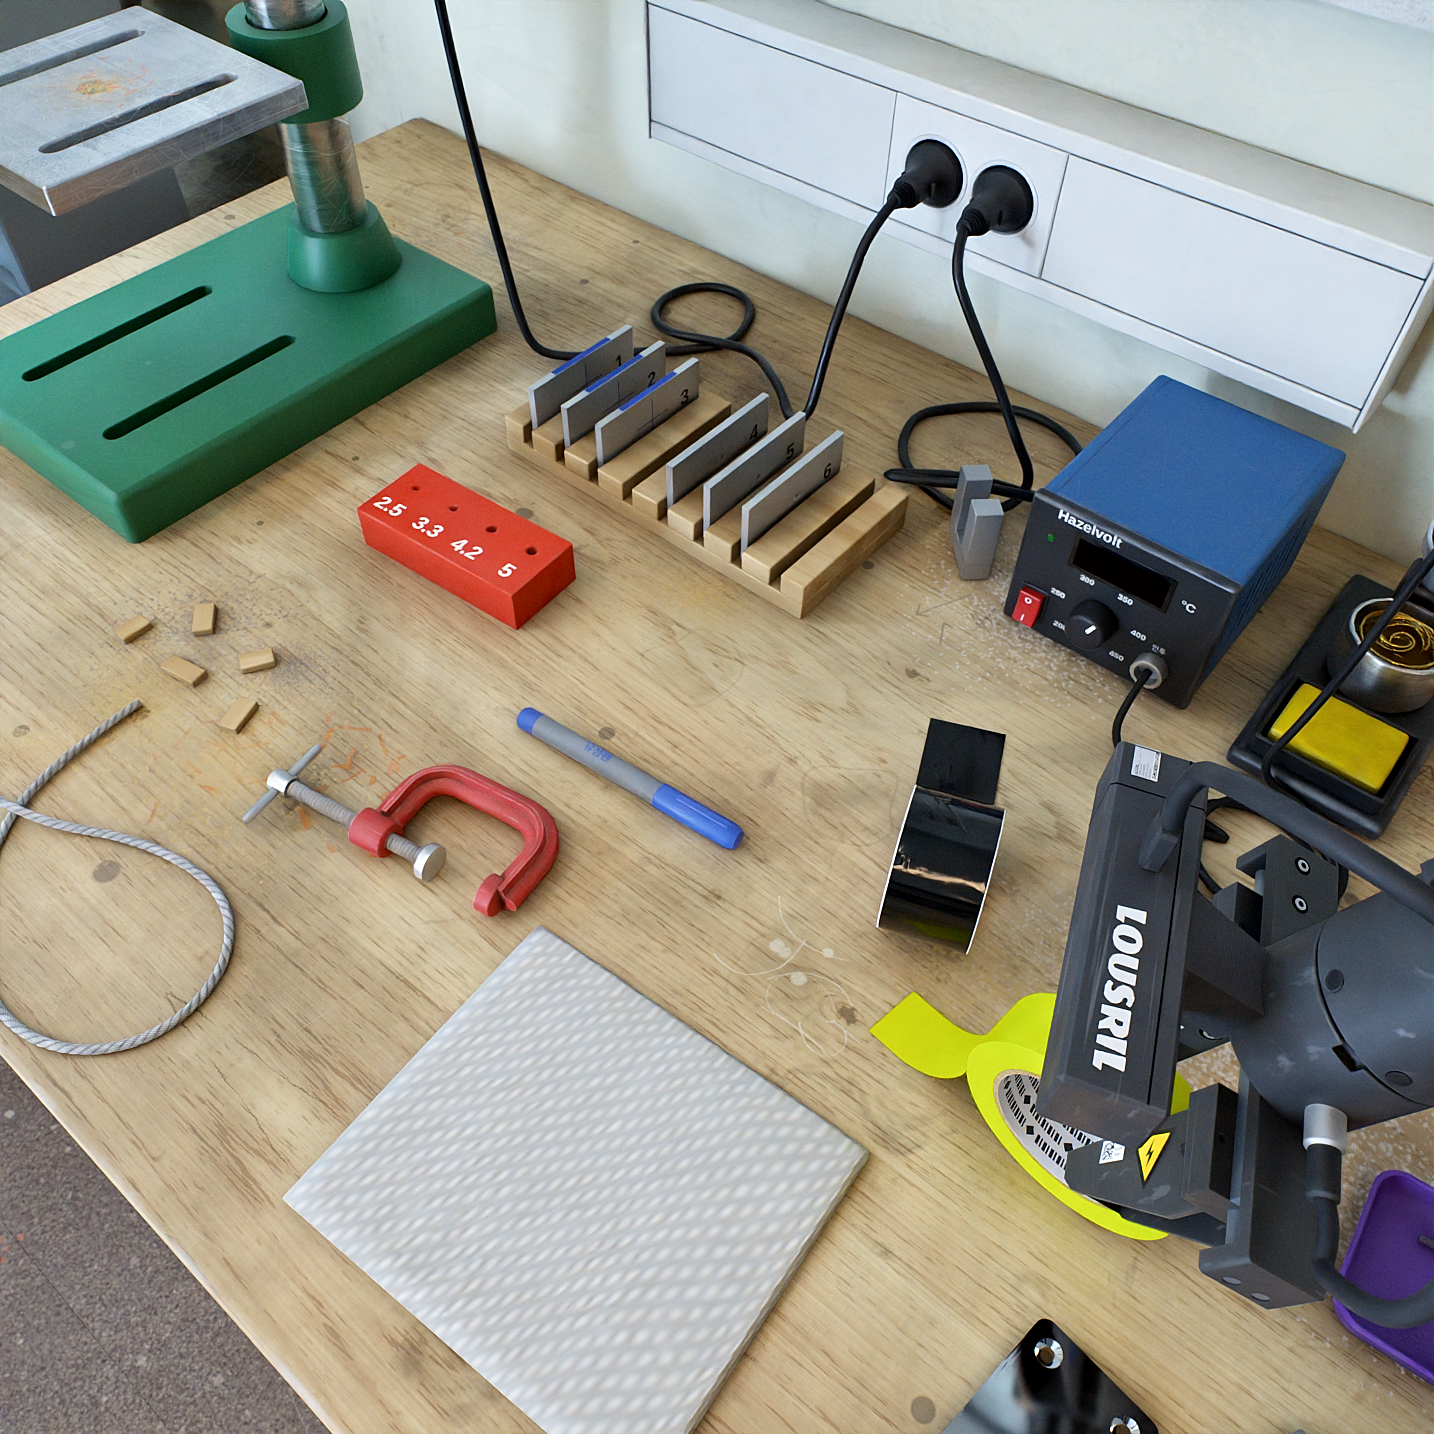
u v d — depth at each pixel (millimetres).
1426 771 642
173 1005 552
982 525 697
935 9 732
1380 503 733
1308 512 652
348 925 579
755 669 683
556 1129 513
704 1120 515
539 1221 489
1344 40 605
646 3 802
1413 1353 463
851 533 717
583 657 688
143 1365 1269
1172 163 645
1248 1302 477
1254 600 661
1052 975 565
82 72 702
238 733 651
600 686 675
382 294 856
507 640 696
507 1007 548
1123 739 654
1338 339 641
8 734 650
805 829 616
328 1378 458
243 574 728
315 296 853
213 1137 514
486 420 823
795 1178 500
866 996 558
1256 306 659
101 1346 1280
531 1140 510
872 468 795
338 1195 495
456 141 1073
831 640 698
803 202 881
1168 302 690
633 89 922
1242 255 648
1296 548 693
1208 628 614
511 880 574
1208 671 660
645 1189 497
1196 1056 541
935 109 712
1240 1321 472
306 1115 521
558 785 632
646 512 744
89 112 671
